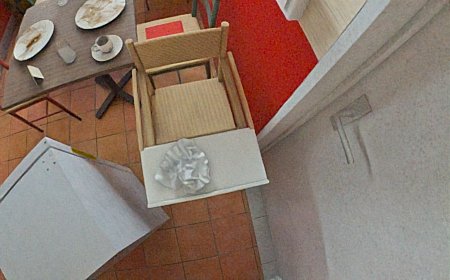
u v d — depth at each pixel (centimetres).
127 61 75.3
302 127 68.0
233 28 85.7
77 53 76.7
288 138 81.1
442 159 21.1
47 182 53.3
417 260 25.5
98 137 145.2
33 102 107.3
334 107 48.7
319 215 65.2
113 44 76.6
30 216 50.5
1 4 146.9
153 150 66.3
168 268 124.2
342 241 52.4
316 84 39.1
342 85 40.2
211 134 71.1
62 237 49.5
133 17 81.3
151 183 63.7
